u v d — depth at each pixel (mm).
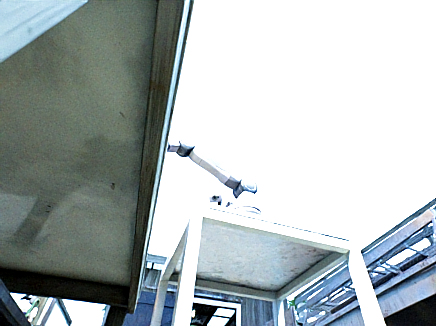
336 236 902
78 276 1349
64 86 576
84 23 482
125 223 963
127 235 1025
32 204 905
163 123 521
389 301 1752
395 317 1710
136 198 851
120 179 788
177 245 921
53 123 650
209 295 5348
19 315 541
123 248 1104
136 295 1240
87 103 604
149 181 645
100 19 476
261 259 1042
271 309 5552
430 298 1519
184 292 626
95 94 586
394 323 1732
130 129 652
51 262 1241
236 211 835
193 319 7417
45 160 746
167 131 651
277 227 848
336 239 895
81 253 1158
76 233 1034
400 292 1692
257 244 959
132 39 498
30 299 2628
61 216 951
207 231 911
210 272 1153
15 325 551
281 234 837
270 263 1063
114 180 793
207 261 1077
